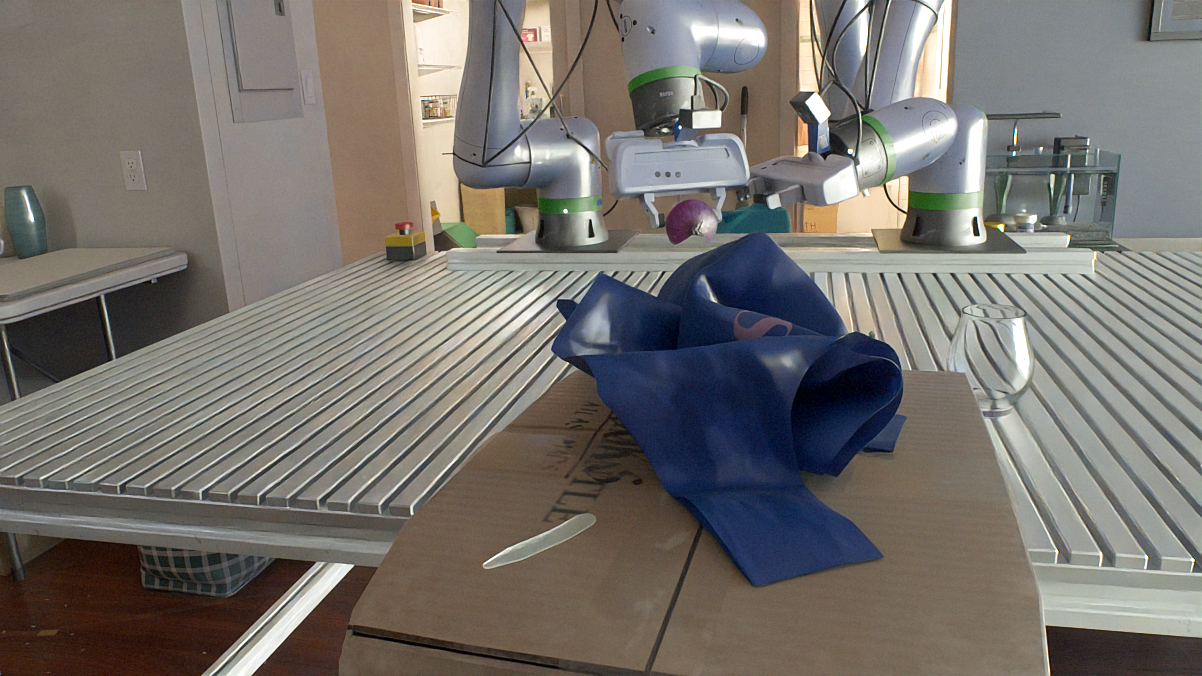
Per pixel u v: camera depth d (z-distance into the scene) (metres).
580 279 1.698
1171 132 2.484
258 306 1.601
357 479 0.852
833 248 1.680
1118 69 2.471
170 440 0.980
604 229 1.838
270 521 0.834
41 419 1.056
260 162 2.779
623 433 0.473
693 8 1.216
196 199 2.564
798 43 4.189
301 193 3.012
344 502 0.808
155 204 2.599
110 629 2.019
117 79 2.515
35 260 2.453
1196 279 1.489
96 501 0.876
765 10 4.135
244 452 0.930
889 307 1.395
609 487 0.410
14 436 1.004
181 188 2.565
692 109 1.135
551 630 0.305
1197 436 0.882
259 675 1.836
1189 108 2.458
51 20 2.510
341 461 0.896
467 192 6.739
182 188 2.565
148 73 2.489
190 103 2.485
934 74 6.010
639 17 1.198
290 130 2.939
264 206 2.804
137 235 2.642
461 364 1.200
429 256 2.022
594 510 0.389
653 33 1.190
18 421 1.052
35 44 2.542
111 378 1.205
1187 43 2.417
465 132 1.651
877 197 6.193
